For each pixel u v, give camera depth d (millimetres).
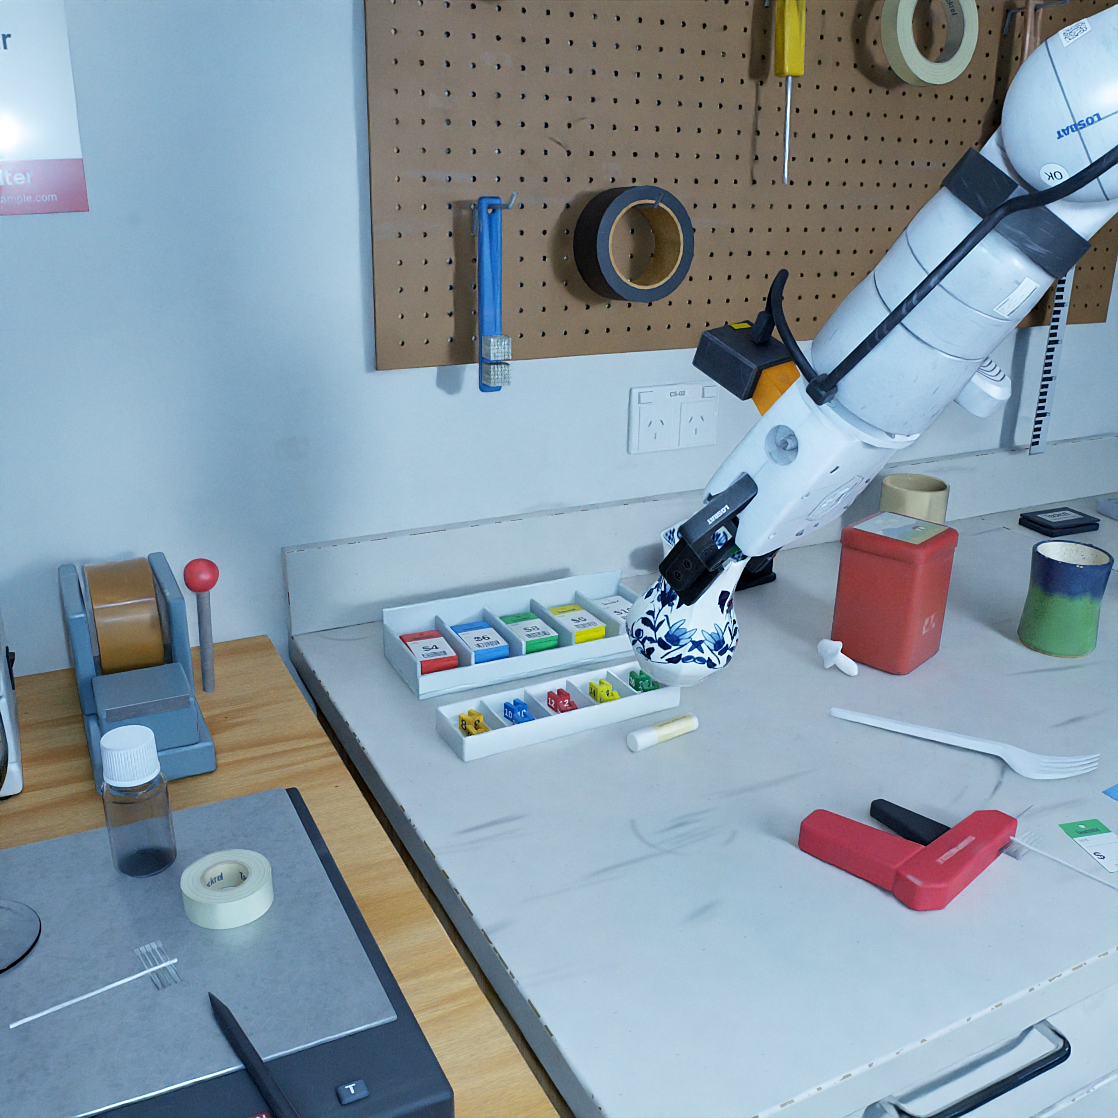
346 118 962
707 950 665
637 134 1072
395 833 909
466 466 1130
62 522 964
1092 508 1537
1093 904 708
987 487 1479
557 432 1167
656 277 1071
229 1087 509
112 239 907
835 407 544
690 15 1055
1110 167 399
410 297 1021
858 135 1192
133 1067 514
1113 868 744
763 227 1175
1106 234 1425
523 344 1090
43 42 834
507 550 1163
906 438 553
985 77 1248
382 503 1101
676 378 1213
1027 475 1510
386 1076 519
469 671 975
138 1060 519
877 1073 585
